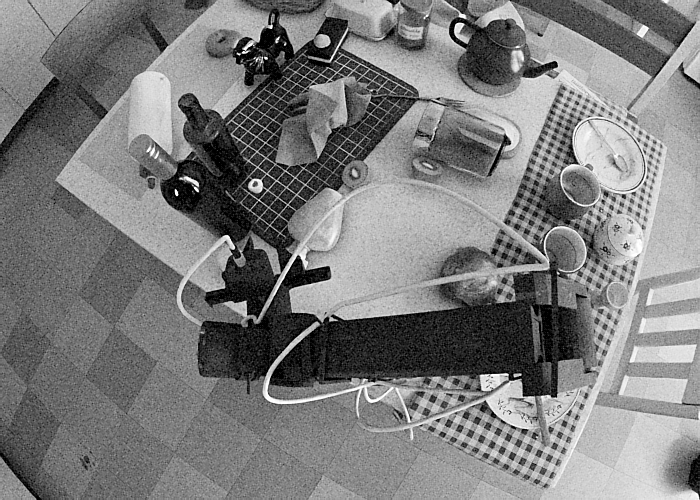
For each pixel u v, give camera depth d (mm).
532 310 259
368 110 768
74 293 1432
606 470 1208
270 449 1264
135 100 687
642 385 1301
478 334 272
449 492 1212
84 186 732
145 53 1828
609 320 633
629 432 1247
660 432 1238
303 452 1262
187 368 1348
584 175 651
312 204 659
